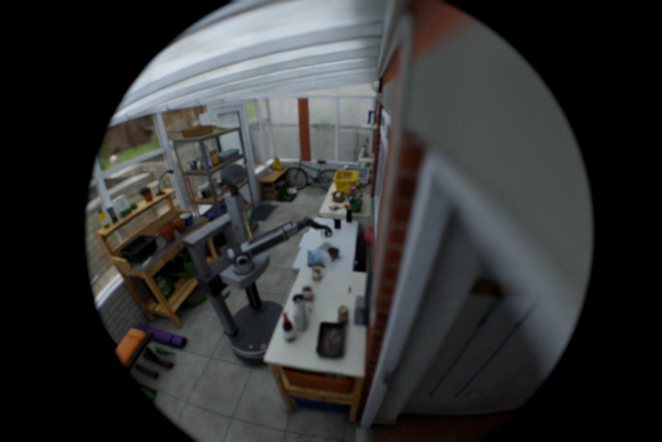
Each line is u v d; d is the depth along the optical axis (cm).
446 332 85.0
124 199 179.3
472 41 15.5
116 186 312.3
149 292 209.1
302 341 125.2
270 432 149.1
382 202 101.8
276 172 519.8
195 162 267.2
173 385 170.2
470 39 15.8
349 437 148.6
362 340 126.4
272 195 494.0
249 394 172.6
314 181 537.5
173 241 212.2
